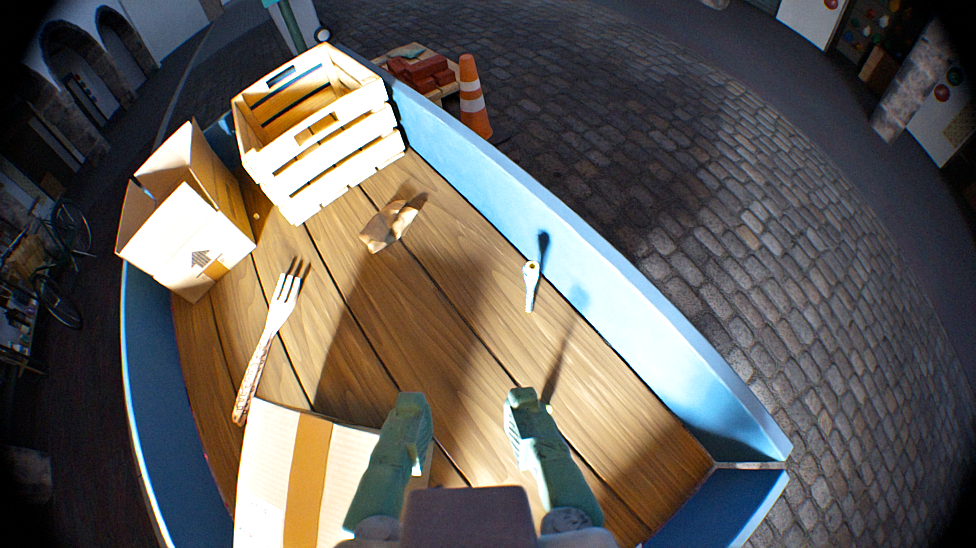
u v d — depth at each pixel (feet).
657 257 4.130
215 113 7.482
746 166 4.838
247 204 2.335
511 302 1.797
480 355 1.682
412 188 2.207
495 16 7.978
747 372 3.349
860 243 3.964
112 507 2.455
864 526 1.830
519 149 5.152
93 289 4.914
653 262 4.105
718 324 3.663
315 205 2.129
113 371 3.801
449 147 1.807
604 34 7.194
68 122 6.198
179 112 8.595
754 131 5.308
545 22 7.608
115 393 3.578
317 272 1.969
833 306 3.539
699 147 5.070
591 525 0.305
